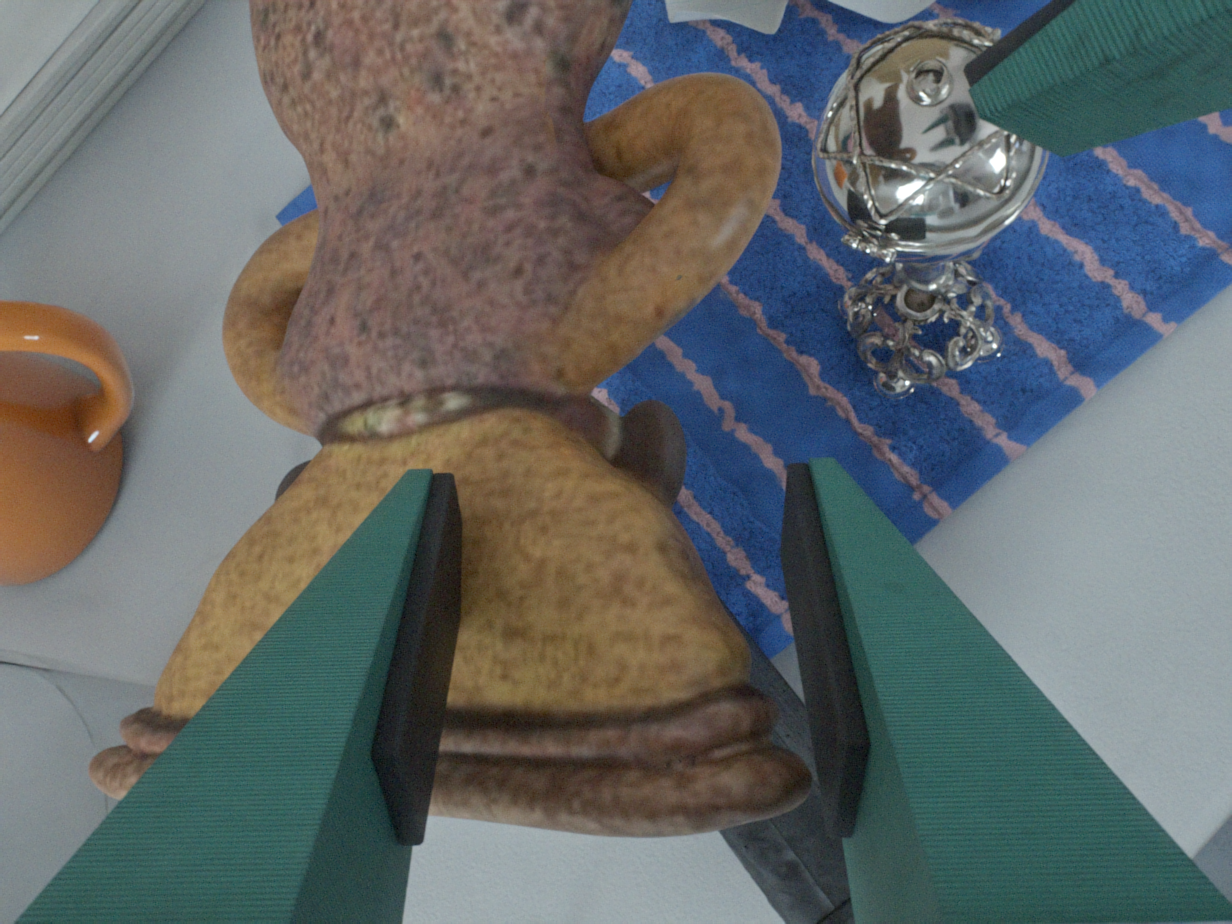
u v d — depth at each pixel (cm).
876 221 17.7
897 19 29.5
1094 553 25.6
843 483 9.3
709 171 9.8
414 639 8.1
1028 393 26.5
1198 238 26.2
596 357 10.2
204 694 11.7
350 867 6.8
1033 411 26.3
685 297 10.0
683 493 28.3
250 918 5.7
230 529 32.4
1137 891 5.6
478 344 10.6
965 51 16.8
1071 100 6.6
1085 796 6.2
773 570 27.2
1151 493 25.5
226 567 12.1
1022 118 6.8
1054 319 26.7
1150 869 5.7
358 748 7.1
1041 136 7.2
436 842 28.4
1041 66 6.4
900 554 8.3
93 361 28.2
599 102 31.8
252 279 13.5
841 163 17.6
